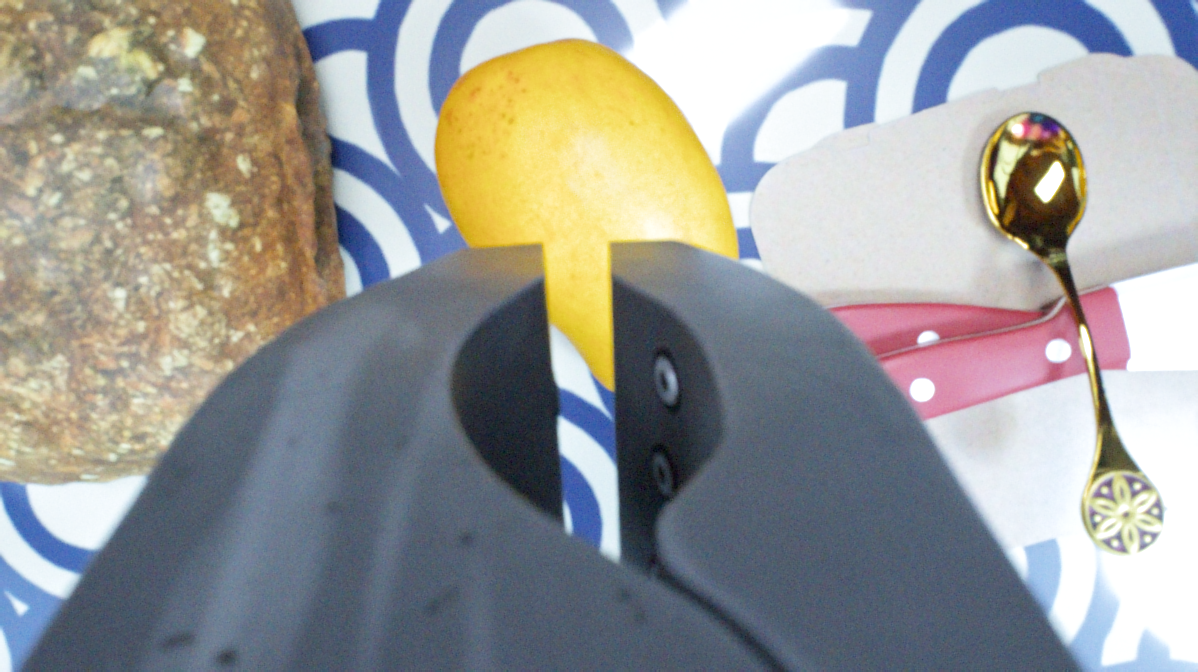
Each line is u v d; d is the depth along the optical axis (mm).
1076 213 229
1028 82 233
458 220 204
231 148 198
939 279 242
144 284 186
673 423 91
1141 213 235
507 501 55
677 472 92
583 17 240
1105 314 220
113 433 199
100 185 177
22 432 196
